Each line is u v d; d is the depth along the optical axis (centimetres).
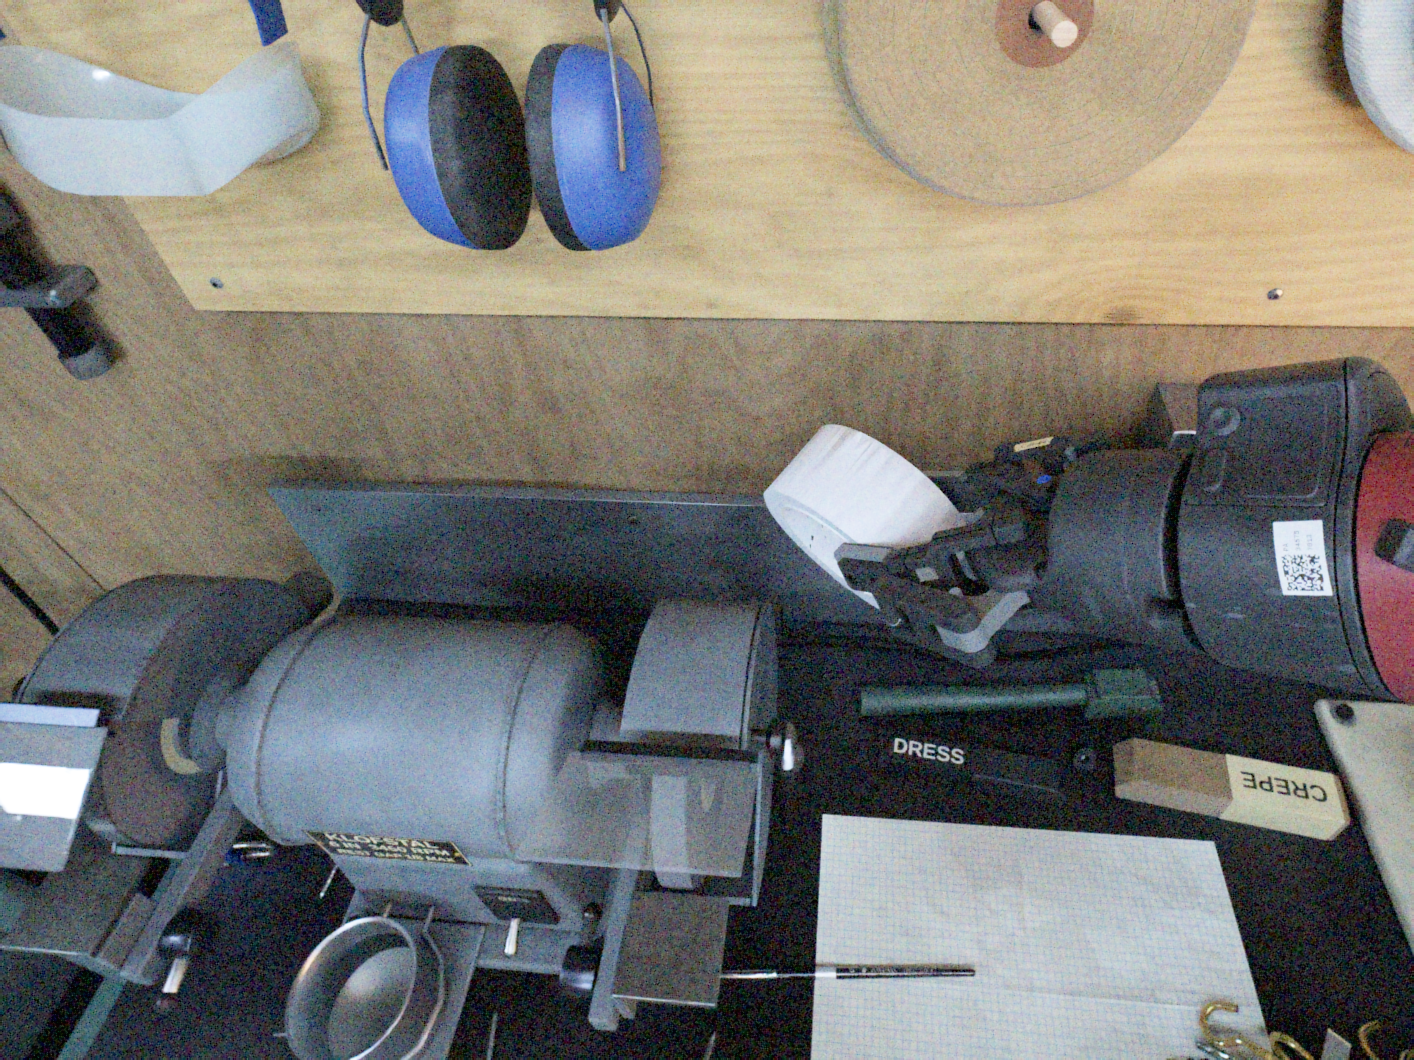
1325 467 25.2
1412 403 56.6
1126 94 37.2
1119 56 36.3
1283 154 43.6
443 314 59.0
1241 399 28.1
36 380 67.6
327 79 45.7
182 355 64.2
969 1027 54.9
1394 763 64.6
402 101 37.0
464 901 56.2
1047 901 60.1
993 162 39.4
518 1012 56.9
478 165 38.1
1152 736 68.8
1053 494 35.8
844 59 37.8
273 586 58.0
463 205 38.2
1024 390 58.9
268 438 69.9
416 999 51.6
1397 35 36.1
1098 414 59.8
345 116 47.0
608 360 60.5
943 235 48.7
